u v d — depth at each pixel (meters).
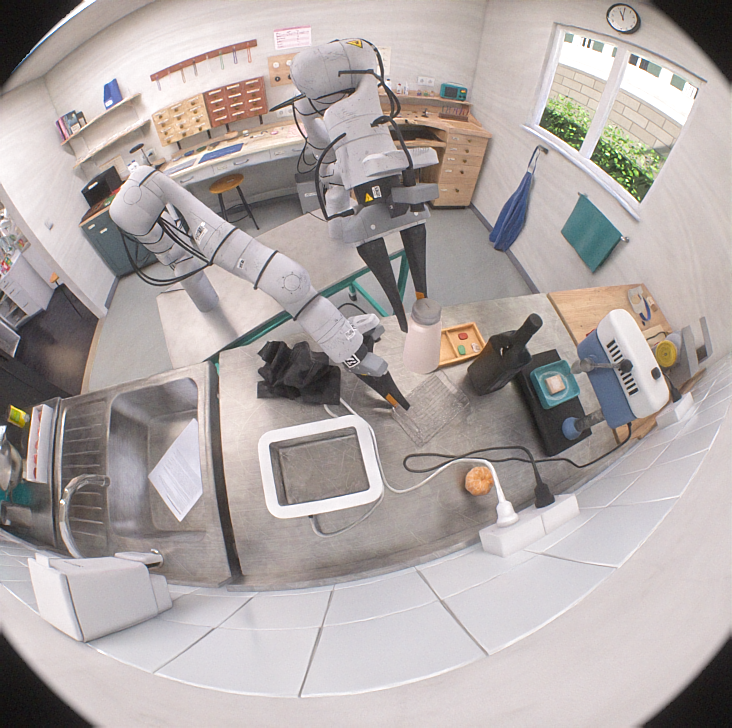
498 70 1.269
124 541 0.435
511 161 1.732
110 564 0.188
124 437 0.642
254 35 0.957
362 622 0.230
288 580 0.402
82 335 1.773
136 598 0.183
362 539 0.508
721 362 0.488
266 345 0.713
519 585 0.209
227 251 0.367
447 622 0.188
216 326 0.856
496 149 1.835
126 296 1.980
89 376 1.578
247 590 0.371
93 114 0.839
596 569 0.155
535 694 0.054
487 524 0.488
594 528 0.244
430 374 0.689
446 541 0.471
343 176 0.270
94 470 0.515
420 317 0.339
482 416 0.639
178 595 0.308
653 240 0.832
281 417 0.629
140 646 0.111
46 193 0.840
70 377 1.561
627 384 0.356
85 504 0.459
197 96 1.183
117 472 0.561
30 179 0.603
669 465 0.245
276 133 1.675
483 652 0.121
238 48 1.013
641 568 0.109
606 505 0.290
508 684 0.074
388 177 0.263
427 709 0.073
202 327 0.854
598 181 1.030
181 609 0.248
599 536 0.215
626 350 0.354
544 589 0.175
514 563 0.274
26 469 0.434
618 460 0.480
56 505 0.420
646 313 0.853
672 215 0.650
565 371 0.654
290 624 0.237
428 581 0.321
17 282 1.361
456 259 2.169
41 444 0.471
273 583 0.386
